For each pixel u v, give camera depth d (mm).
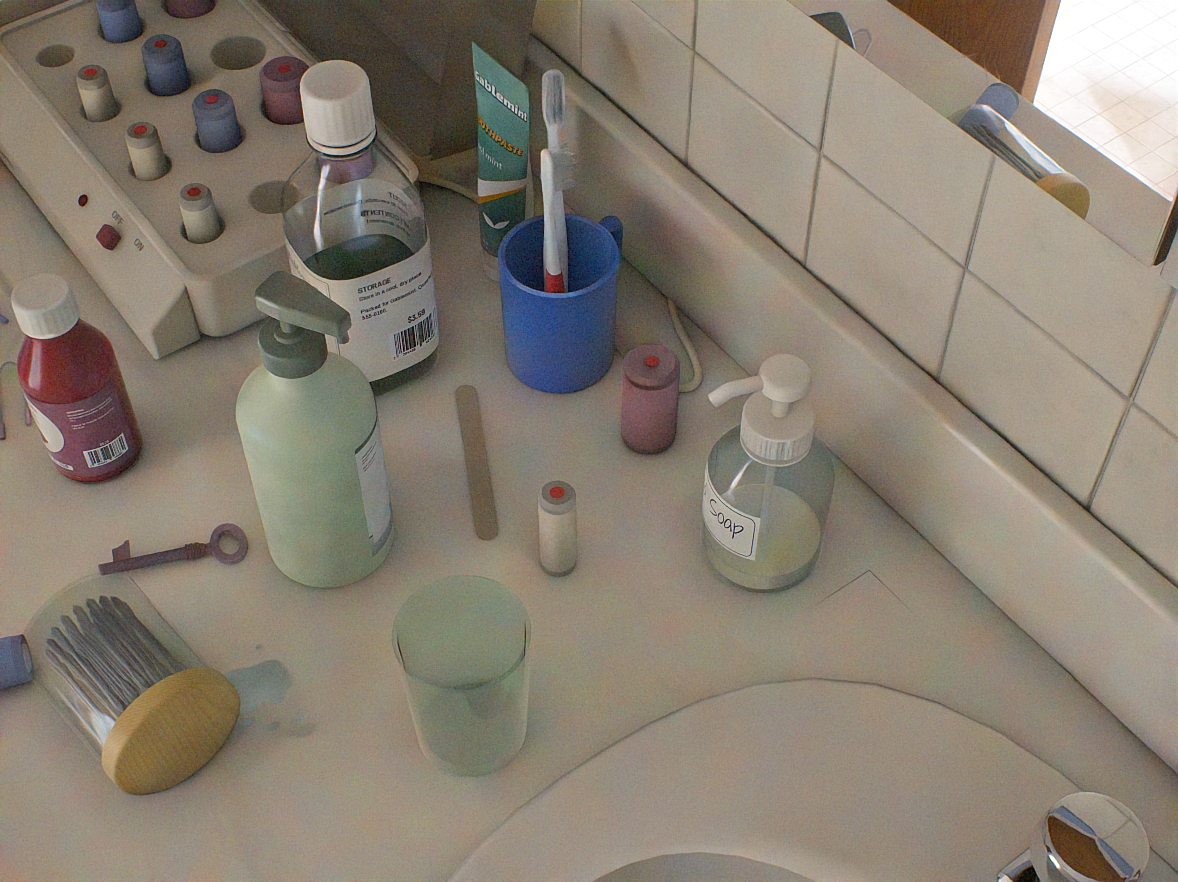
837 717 847
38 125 1094
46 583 918
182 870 809
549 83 905
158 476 967
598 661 887
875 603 911
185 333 1019
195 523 945
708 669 883
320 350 803
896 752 834
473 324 1046
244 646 892
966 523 893
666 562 928
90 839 820
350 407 829
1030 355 813
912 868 794
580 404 1003
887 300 892
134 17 1134
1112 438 792
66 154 1074
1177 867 811
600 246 983
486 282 1070
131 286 1016
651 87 992
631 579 921
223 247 1008
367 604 910
